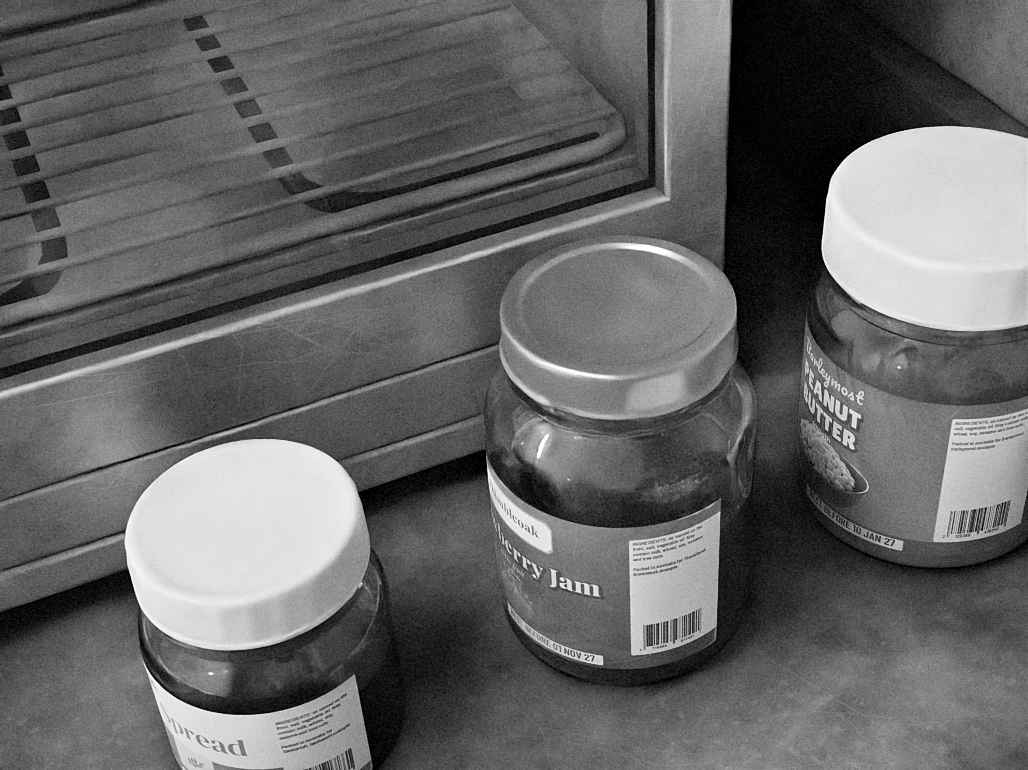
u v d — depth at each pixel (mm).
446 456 498
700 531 407
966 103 526
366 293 448
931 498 448
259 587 371
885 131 564
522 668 454
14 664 467
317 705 392
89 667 464
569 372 379
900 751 424
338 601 384
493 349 480
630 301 399
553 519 404
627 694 444
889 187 431
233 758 401
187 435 451
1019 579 469
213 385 445
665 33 438
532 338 389
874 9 577
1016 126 513
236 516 390
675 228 481
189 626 374
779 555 482
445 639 464
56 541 455
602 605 419
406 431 485
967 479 443
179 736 408
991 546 463
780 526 491
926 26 550
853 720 433
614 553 405
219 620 371
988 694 437
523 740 434
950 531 456
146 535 387
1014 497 453
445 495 511
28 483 439
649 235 478
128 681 459
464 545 493
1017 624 456
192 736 402
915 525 457
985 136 448
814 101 605
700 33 442
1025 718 430
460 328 469
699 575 418
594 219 467
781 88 626
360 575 391
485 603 474
